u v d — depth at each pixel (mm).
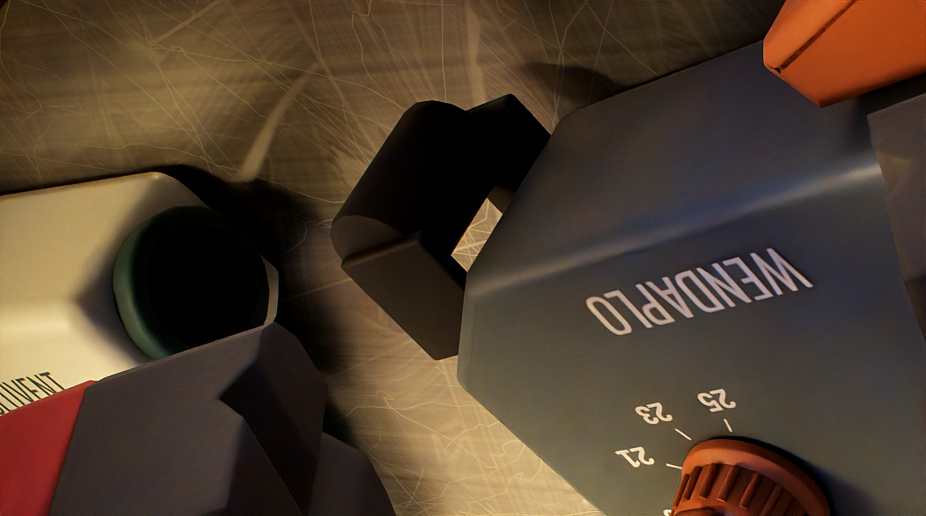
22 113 467
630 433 359
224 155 444
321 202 441
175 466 101
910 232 92
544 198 349
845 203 292
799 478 344
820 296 310
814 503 346
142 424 105
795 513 344
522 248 341
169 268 444
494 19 371
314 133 423
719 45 351
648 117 343
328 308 474
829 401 329
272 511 101
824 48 285
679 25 352
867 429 330
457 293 357
